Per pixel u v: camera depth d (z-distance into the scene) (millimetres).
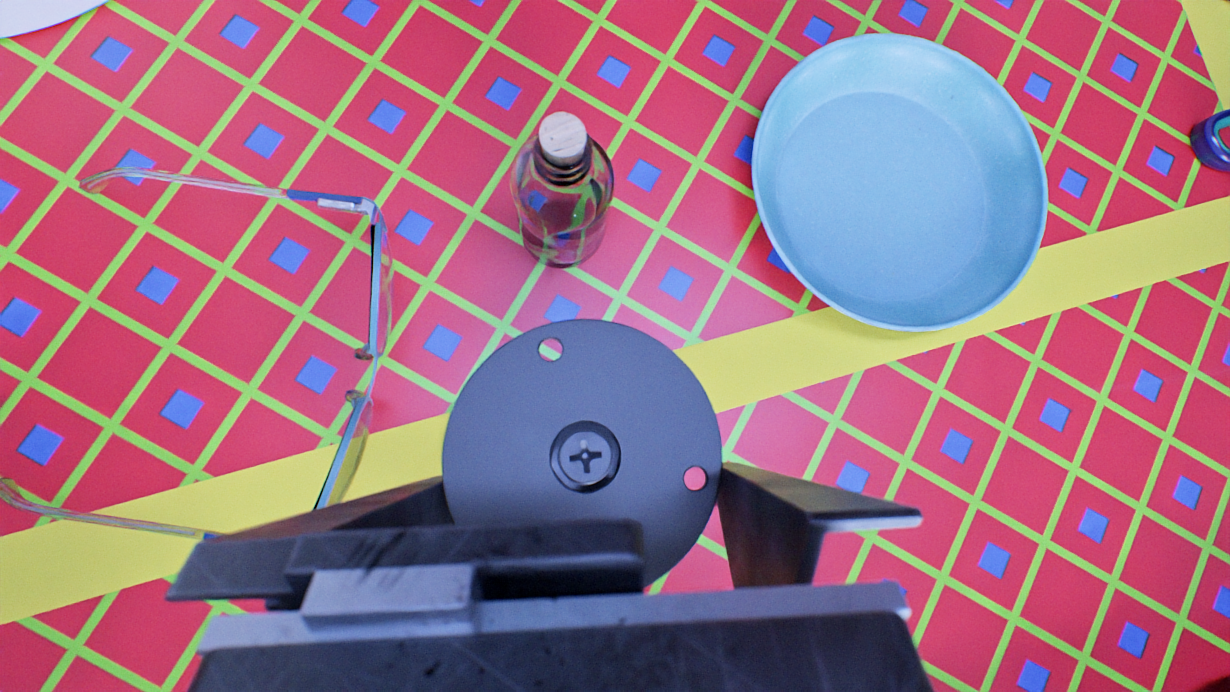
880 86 327
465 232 298
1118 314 331
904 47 315
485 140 306
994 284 306
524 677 84
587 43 319
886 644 87
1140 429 323
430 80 307
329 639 88
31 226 277
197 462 271
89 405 269
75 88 287
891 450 306
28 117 283
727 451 297
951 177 326
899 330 289
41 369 269
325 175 294
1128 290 333
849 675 83
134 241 281
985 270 313
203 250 283
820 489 131
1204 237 343
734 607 92
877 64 320
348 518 118
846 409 307
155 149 287
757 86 326
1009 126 317
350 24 306
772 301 310
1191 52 360
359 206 253
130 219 282
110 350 273
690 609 92
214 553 100
